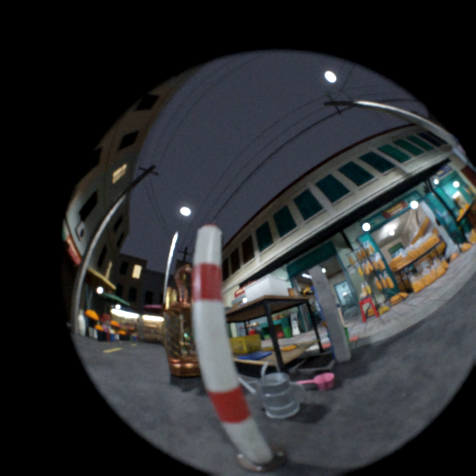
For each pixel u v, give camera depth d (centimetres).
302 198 562.7
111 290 193.0
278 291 121.7
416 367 21.5
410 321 76.7
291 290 154.3
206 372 19.1
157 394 27.5
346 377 54.1
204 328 24.0
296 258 526.8
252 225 780.9
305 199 549.6
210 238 36.5
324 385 49.9
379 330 113.3
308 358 114.4
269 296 104.1
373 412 14.9
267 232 670.0
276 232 637.5
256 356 109.1
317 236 324.7
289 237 575.0
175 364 80.6
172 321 116.8
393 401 13.8
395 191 191.2
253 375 99.8
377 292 305.1
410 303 133.2
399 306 163.7
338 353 84.9
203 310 26.0
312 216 505.5
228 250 937.4
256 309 140.3
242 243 811.1
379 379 34.2
